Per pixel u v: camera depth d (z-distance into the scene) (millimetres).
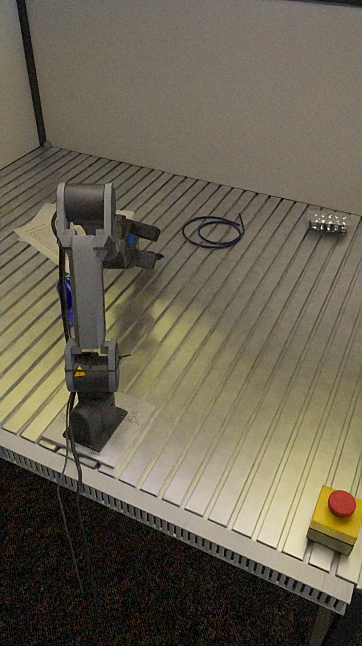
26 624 1588
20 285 1321
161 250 1460
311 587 788
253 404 1043
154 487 903
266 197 1680
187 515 869
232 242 1481
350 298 1299
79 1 1585
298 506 880
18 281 1334
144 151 1795
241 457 951
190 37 1508
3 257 1412
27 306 1260
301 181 1618
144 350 1153
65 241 807
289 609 1629
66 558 1739
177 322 1242
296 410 1033
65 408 1018
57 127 1892
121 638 1563
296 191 1644
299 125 1521
